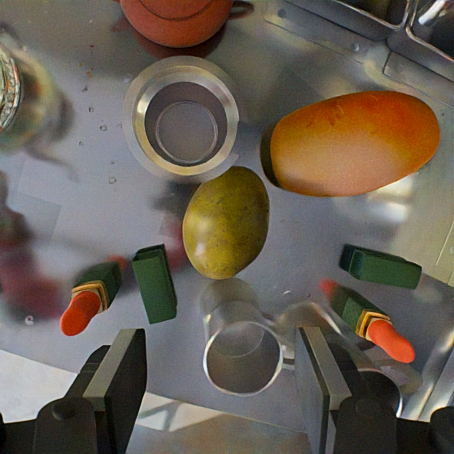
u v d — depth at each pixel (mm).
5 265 344
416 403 421
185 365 380
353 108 310
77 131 334
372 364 332
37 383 1243
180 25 288
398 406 331
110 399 89
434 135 329
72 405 81
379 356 405
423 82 362
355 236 380
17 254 344
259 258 372
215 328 327
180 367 380
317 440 95
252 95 347
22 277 347
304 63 348
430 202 385
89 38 323
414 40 317
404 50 342
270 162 359
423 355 412
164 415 1315
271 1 334
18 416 1253
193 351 379
